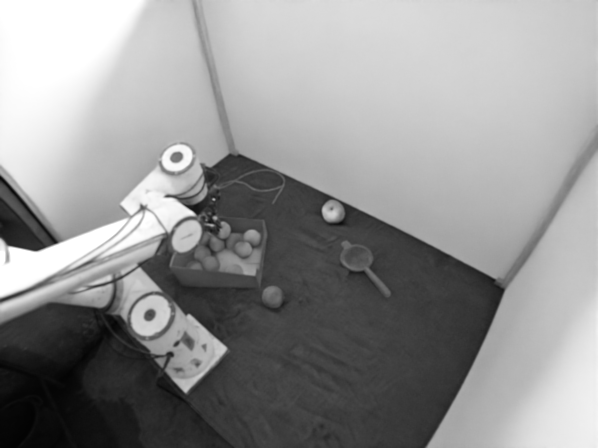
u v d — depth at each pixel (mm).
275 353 792
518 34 443
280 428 667
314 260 967
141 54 832
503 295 819
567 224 469
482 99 577
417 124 731
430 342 769
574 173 510
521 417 281
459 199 787
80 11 633
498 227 751
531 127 536
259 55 898
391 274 912
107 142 887
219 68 1052
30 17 572
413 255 947
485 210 750
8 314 336
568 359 255
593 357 220
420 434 623
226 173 1266
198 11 881
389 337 792
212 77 1078
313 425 667
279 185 1192
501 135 598
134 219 507
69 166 811
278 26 779
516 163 612
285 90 935
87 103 771
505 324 614
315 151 1036
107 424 1294
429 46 576
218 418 688
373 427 650
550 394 252
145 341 594
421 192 861
